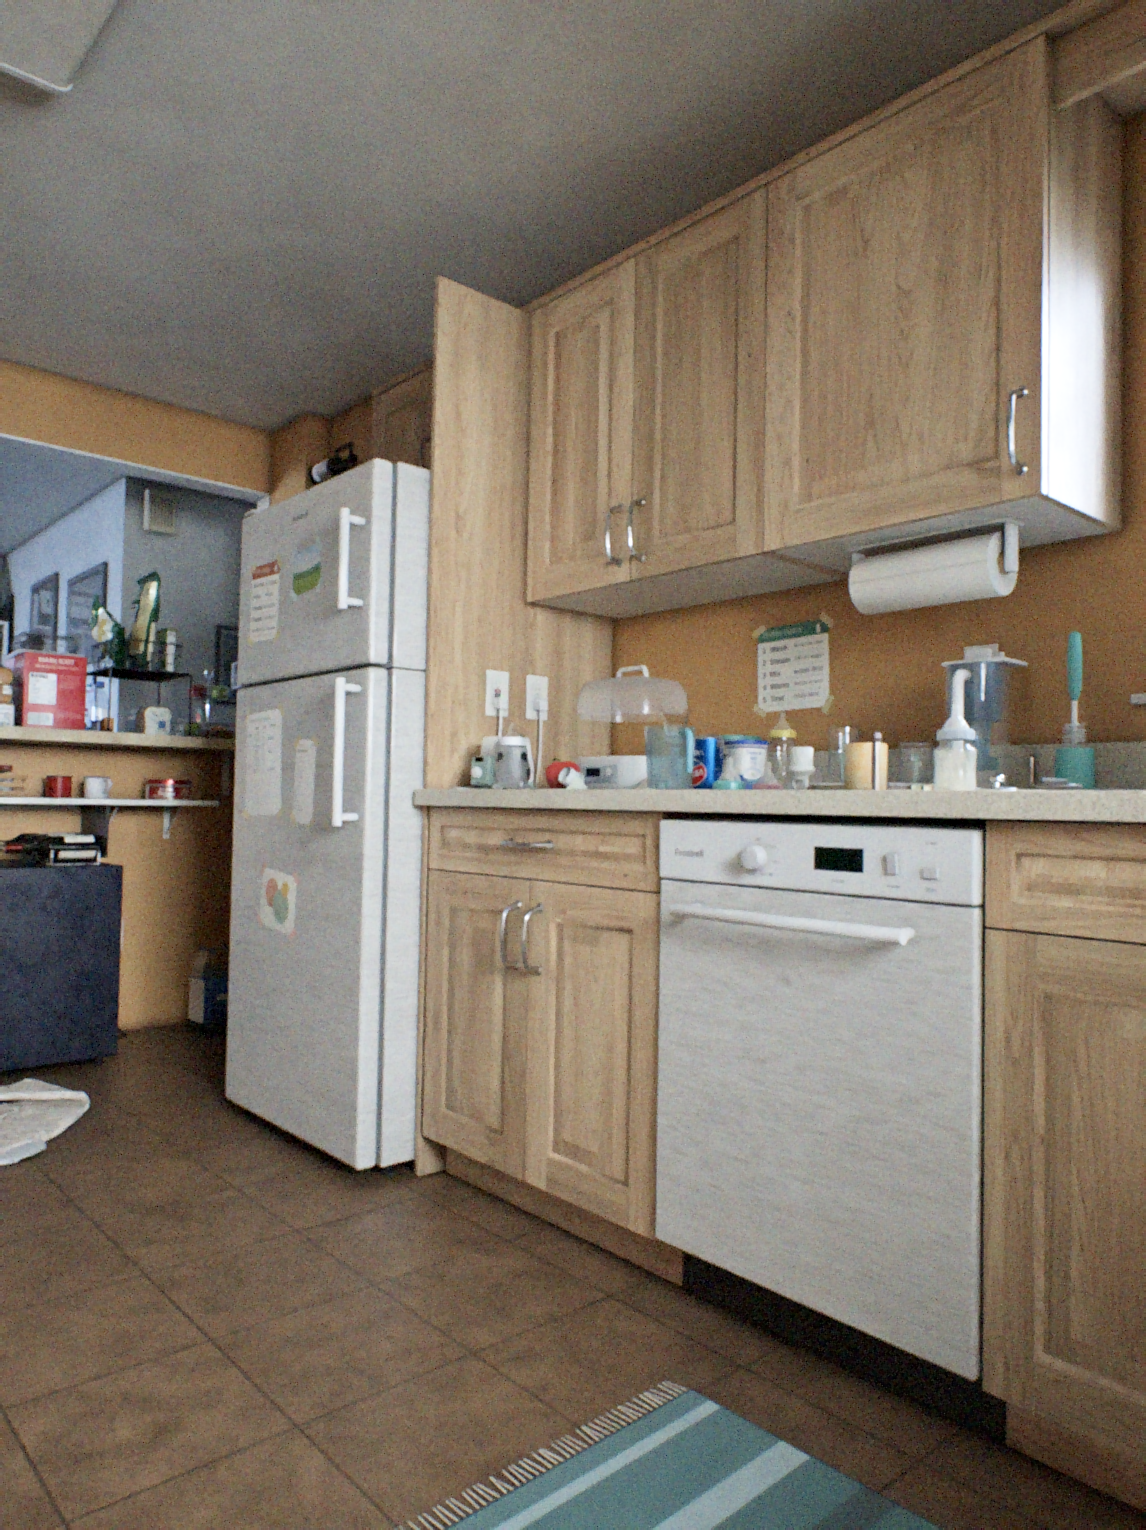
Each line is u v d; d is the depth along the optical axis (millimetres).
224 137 2402
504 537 2624
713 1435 1446
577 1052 2031
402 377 3132
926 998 1467
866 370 1918
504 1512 1281
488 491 2592
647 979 1894
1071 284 1742
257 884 2789
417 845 2466
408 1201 2284
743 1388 1573
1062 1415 1319
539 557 2618
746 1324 1768
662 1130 1838
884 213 1901
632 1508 1293
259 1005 2754
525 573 2661
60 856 3357
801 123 2315
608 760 2423
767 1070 1671
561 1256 2021
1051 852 1356
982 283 1756
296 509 2695
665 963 1847
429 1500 1308
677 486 2268
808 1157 1606
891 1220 1496
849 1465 1393
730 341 2175
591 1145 1992
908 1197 1477
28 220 2764
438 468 2492
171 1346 1663
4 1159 2459
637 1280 1925
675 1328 1750
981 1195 1416
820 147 2005
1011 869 1394
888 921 1517
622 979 1950
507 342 2638
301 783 2610
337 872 2465
